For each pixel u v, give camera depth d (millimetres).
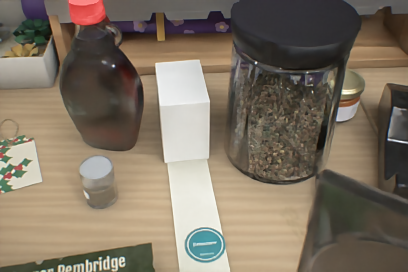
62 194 428
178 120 424
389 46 608
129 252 348
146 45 613
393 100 446
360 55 591
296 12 378
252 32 351
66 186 435
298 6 387
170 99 417
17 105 534
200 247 379
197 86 433
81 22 376
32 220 404
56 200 422
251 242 385
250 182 438
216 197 424
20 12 663
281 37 346
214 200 419
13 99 543
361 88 481
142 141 485
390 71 587
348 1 532
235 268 366
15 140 485
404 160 420
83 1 371
